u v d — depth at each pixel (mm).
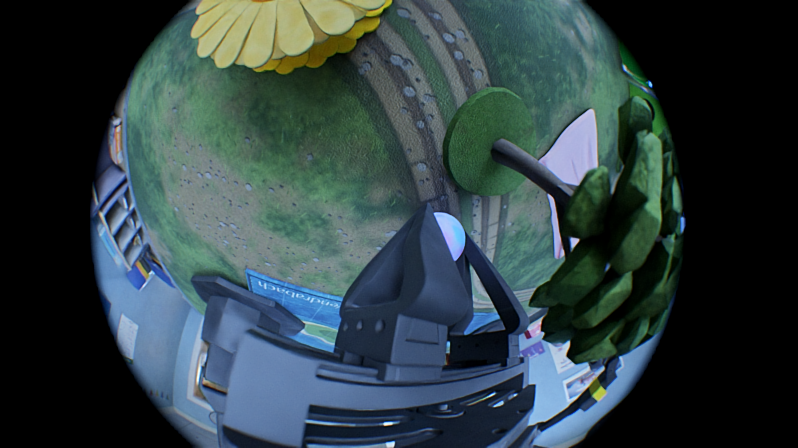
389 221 122
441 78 66
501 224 137
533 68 54
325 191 102
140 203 64
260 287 163
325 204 108
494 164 95
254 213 105
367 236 130
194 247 120
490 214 127
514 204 123
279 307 189
